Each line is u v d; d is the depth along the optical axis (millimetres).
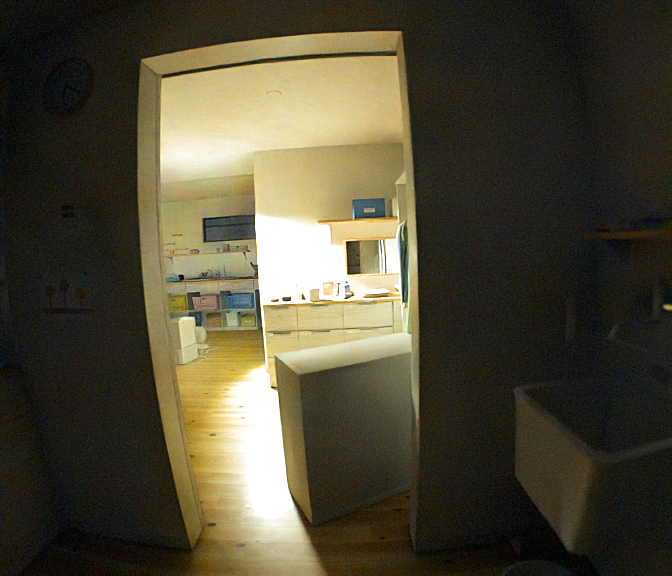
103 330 1243
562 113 1141
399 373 1685
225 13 1128
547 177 1165
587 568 1037
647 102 833
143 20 1131
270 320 3255
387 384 1658
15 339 1221
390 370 1660
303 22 1129
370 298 3258
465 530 1297
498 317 1213
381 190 3561
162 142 2934
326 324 3250
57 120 1171
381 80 2086
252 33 1135
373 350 1739
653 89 796
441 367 1233
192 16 1129
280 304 3225
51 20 1071
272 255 3638
